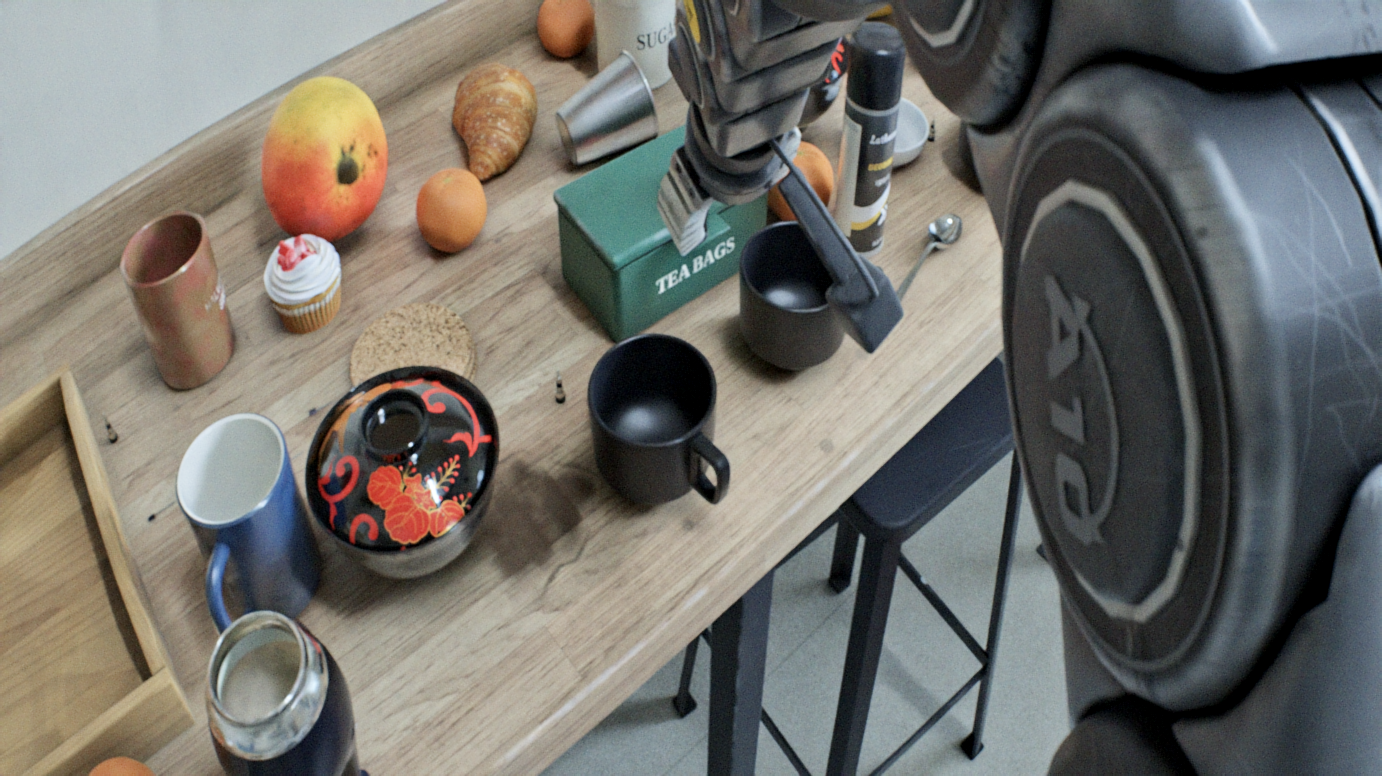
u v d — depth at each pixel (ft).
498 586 2.148
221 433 2.005
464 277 2.762
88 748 1.705
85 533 2.156
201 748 1.873
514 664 2.032
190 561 2.160
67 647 1.957
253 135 2.991
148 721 1.800
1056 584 5.739
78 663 1.935
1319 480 0.216
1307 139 0.231
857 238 2.781
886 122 2.564
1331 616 0.219
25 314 2.628
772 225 2.549
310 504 1.994
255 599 1.977
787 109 1.290
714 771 3.417
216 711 1.540
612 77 2.984
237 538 1.859
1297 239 0.219
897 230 2.897
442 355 2.490
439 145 3.156
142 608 1.864
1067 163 0.292
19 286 2.576
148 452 2.359
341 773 1.691
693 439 2.134
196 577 2.134
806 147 2.860
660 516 2.268
